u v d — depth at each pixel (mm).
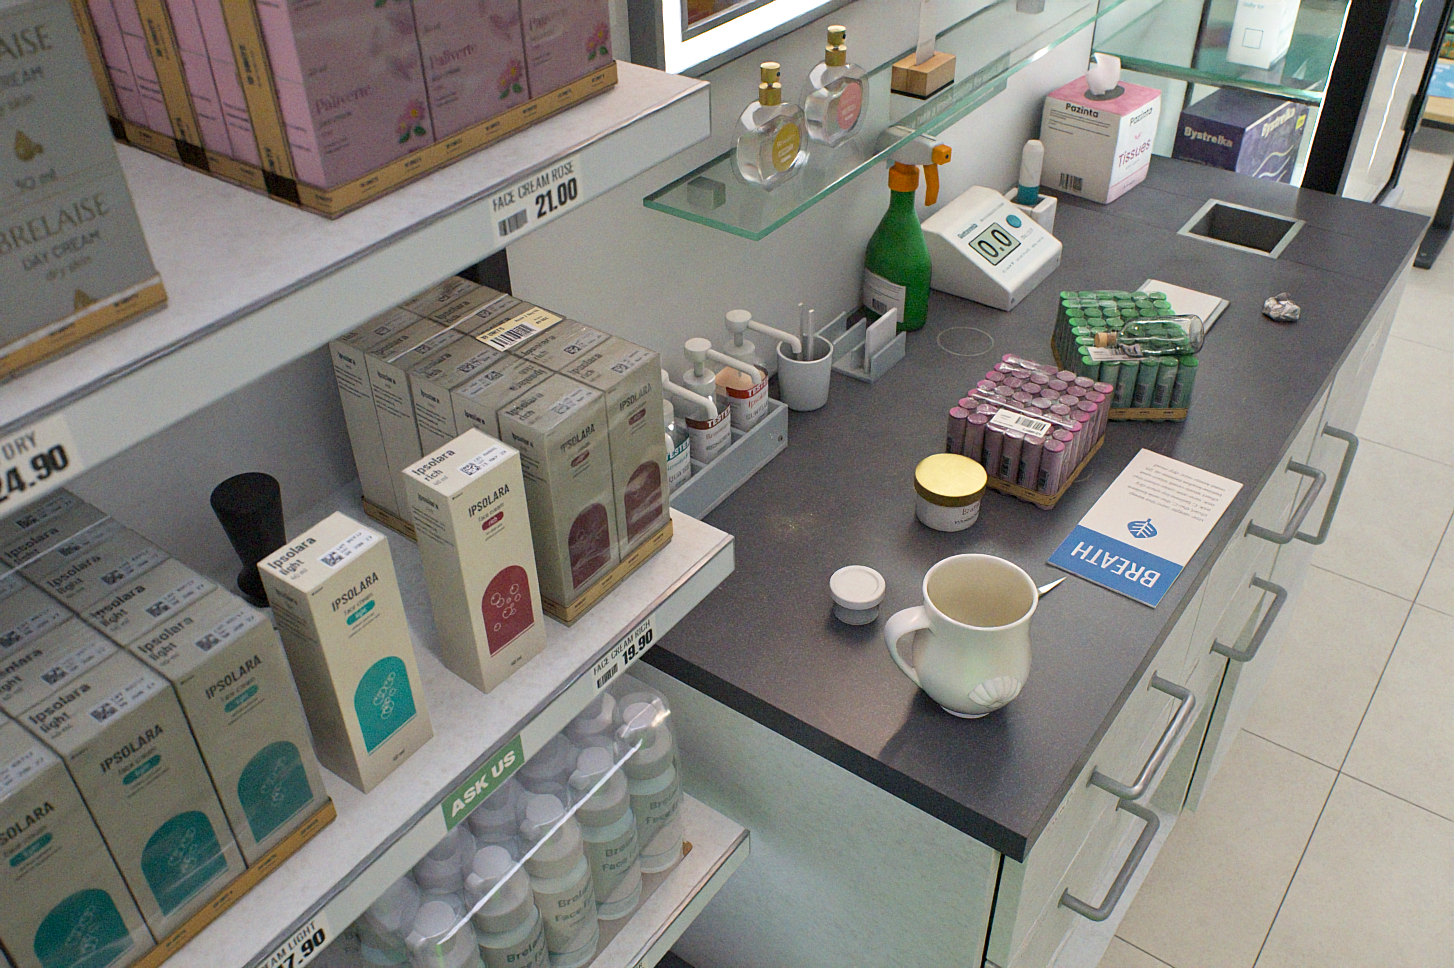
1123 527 1147
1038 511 1172
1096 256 1572
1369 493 2661
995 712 976
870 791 967
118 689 548
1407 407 2912
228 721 585
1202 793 1876
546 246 998
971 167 1607
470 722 727
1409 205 3752
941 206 1574
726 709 1029
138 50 569
